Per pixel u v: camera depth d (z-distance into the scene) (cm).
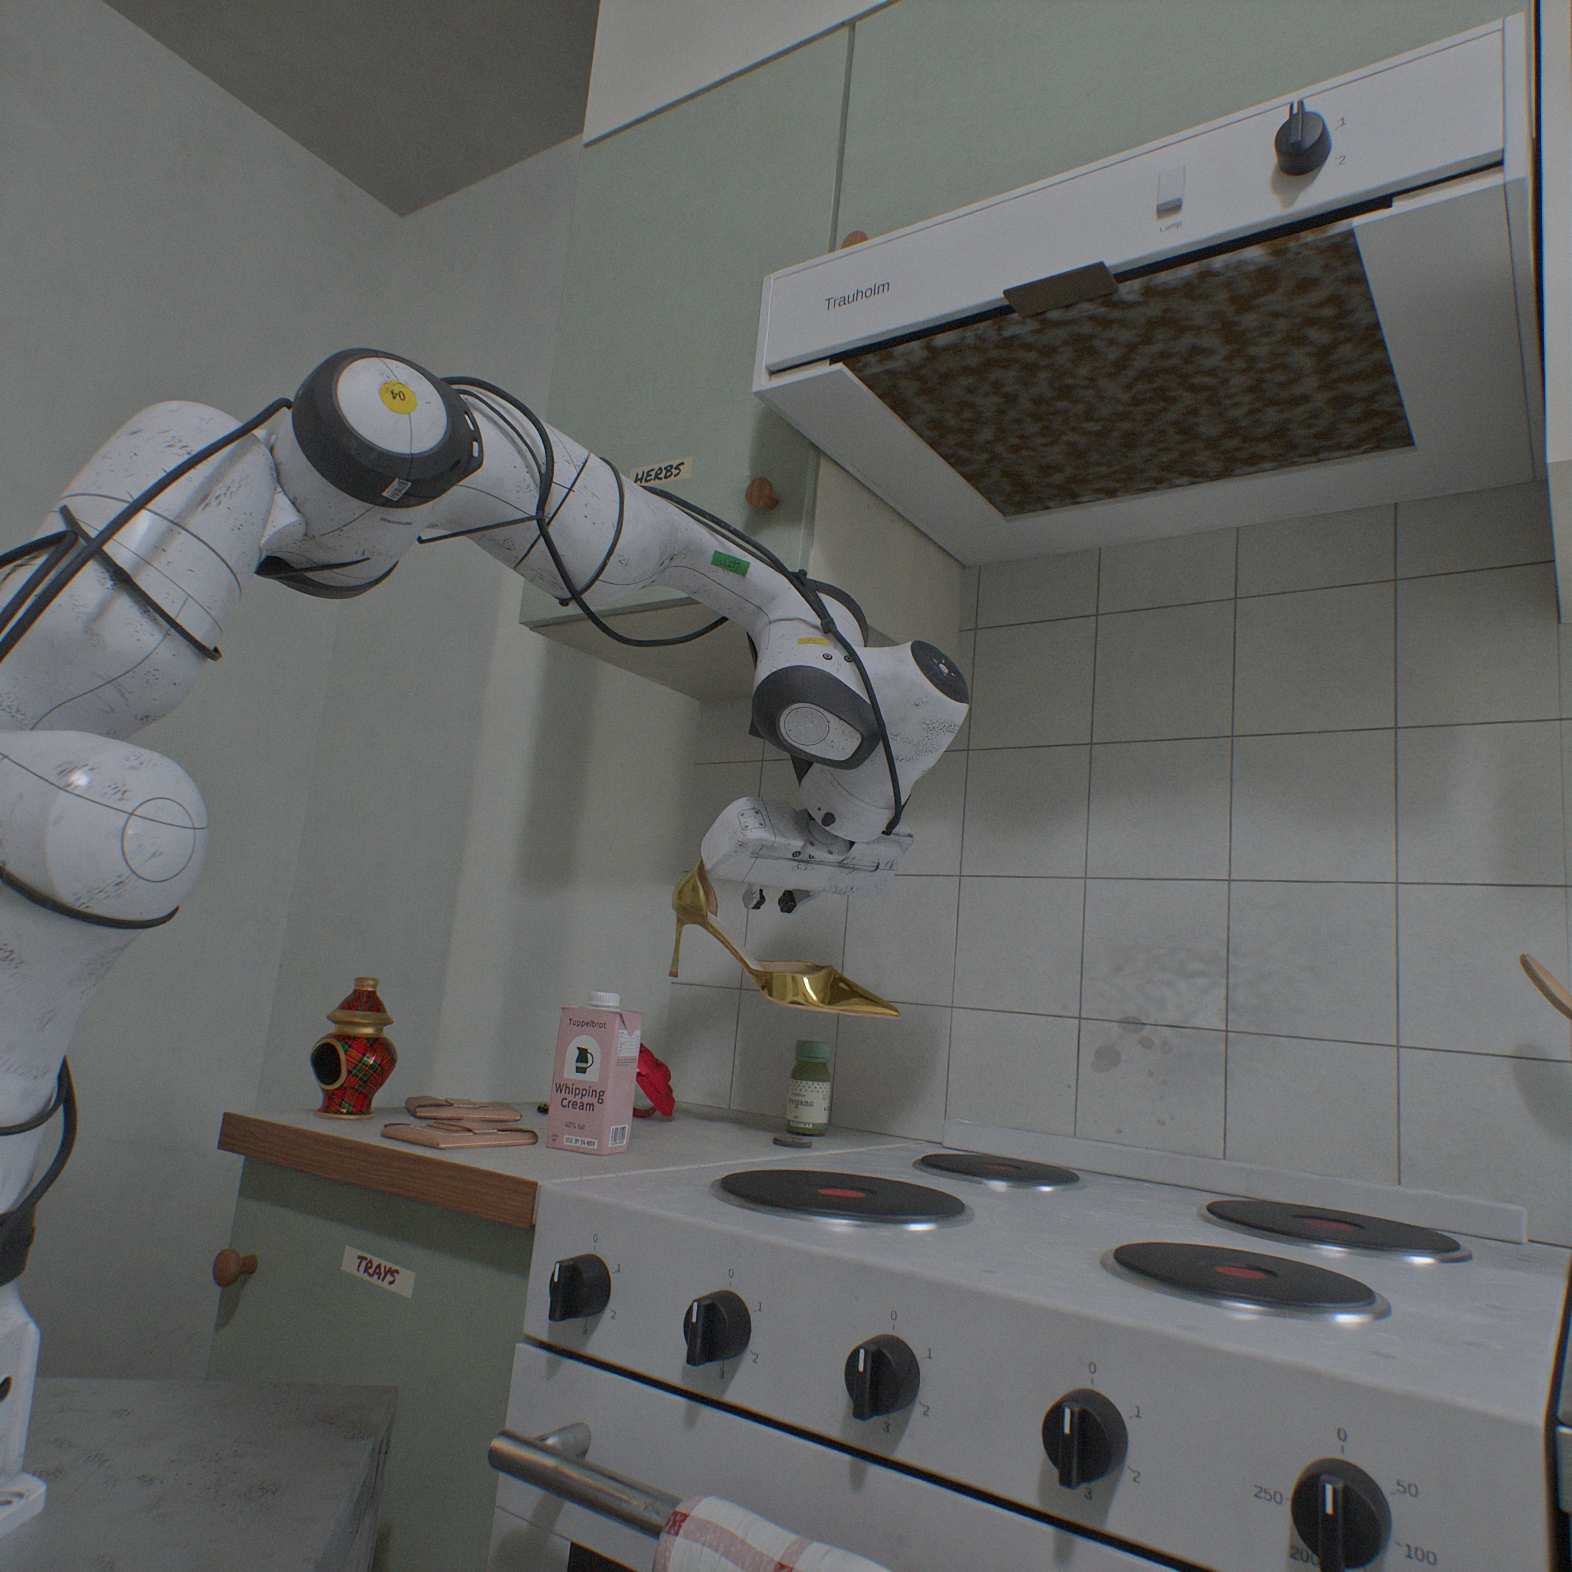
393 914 191.8
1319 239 80.6
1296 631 119.3
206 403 198.7
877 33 121.4
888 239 100.6
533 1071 167.4
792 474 116.0
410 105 202.7
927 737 97.8
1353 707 114.9
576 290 141.0
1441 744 109.9
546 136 206.8
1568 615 104.7
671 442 126.6
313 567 82.2
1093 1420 56.4
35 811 56.0
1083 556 134.3
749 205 127.1
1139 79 102.7
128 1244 184.6
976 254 95.0
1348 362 94.7
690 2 139.5
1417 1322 64.3
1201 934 118.6
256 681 204.5
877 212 116.6
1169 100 100.6
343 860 202.2
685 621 128.1
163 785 59.9
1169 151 87.0
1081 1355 59.4
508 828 180.5
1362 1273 77.0
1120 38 104.6
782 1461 66.8
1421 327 88.3
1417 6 90.2
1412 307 86.0
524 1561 75.5
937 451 115.3
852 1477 64.3
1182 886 120.6
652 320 132.3
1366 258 81.2
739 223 127.4
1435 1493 50.4
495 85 196.3
